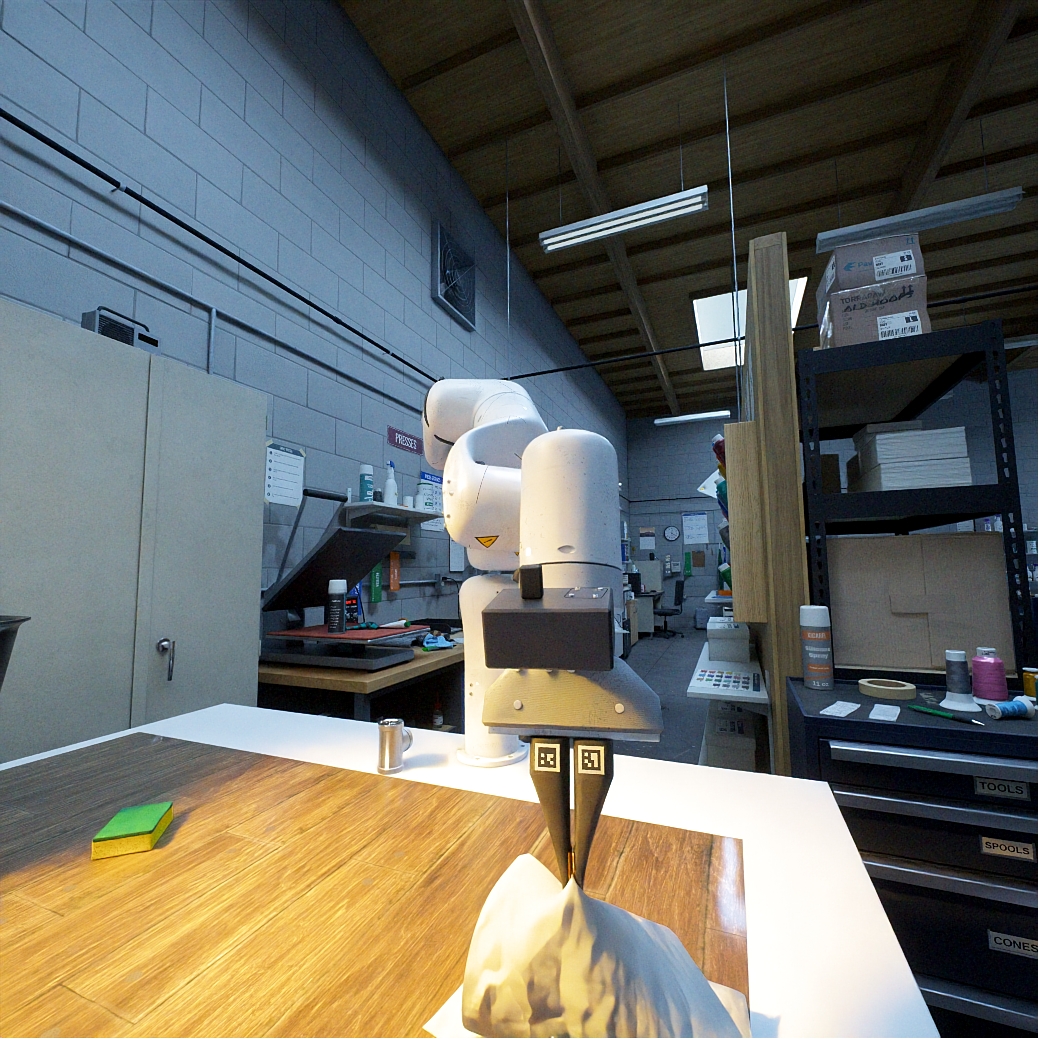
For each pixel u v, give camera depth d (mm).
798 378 1501
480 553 849
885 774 957
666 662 6359
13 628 674
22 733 1140
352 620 2470
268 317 2378
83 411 1278
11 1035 357
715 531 9818
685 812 670
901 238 1486
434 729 2323
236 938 449
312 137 2692
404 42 3170
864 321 1487
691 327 7001
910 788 941
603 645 248
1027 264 5619
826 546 1411
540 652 255
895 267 1480
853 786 976
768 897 497
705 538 9891
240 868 555
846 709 1092
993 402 1292
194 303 2046
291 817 669
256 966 417
